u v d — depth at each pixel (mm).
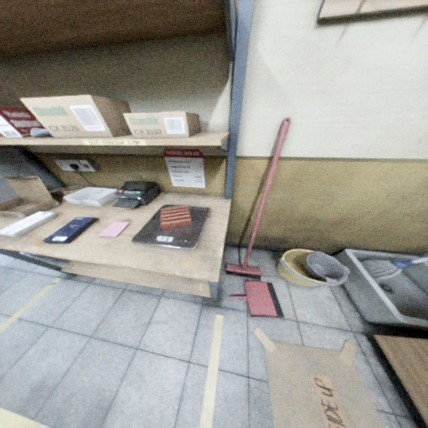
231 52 340
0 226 613
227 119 509
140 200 694
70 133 431
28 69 485
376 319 765
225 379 649
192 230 536
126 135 471
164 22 316
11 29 327
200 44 379
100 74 464
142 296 964
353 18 314
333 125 473
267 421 557
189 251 475
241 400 600
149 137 377
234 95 426
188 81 443
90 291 999
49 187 943
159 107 513
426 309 832
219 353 721
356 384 627
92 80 480
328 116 457
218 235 538
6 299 965
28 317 873
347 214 783
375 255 993
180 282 918
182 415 572
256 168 647
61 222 629
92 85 492
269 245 1213
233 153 572
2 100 584
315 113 456
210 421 559
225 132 493
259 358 703
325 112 450
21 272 1139
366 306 821
